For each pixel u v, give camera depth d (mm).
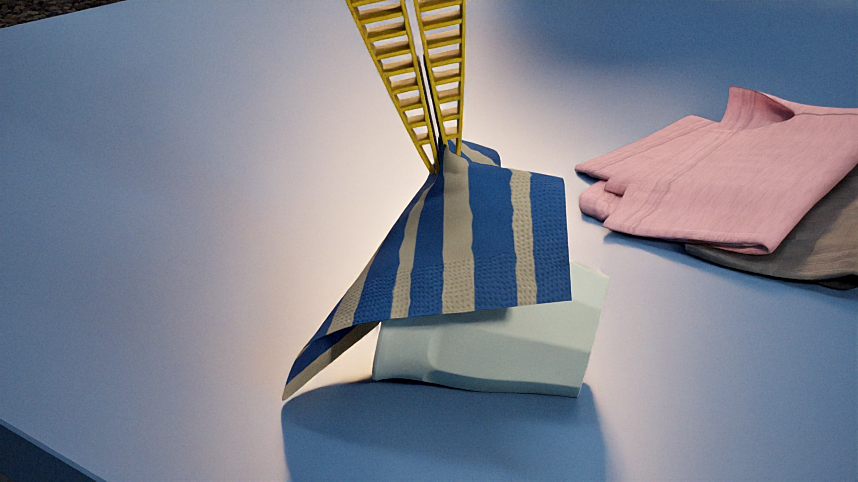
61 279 1099
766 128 1257
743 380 1009
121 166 1247
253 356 1021
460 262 926
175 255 1130
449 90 970
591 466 929
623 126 1327
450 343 959
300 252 1137
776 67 1441
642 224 1162
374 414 970
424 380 985
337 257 1132
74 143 1281
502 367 964
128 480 910
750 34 1507
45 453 936
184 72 1406
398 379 1002
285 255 1133
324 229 1167
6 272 1106
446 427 959
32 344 1029
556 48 1469
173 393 985
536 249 915
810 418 975
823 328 1063
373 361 965
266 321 1058
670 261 1136
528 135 1309
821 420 973
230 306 1073
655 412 977
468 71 1420
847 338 1053
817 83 1411
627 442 950
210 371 1006
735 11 1558
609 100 1372
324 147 1283
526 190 927
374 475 918
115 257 1126
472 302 918
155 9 1533
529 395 990
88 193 1208
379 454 935
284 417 965
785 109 1275
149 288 1091
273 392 987
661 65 1439
